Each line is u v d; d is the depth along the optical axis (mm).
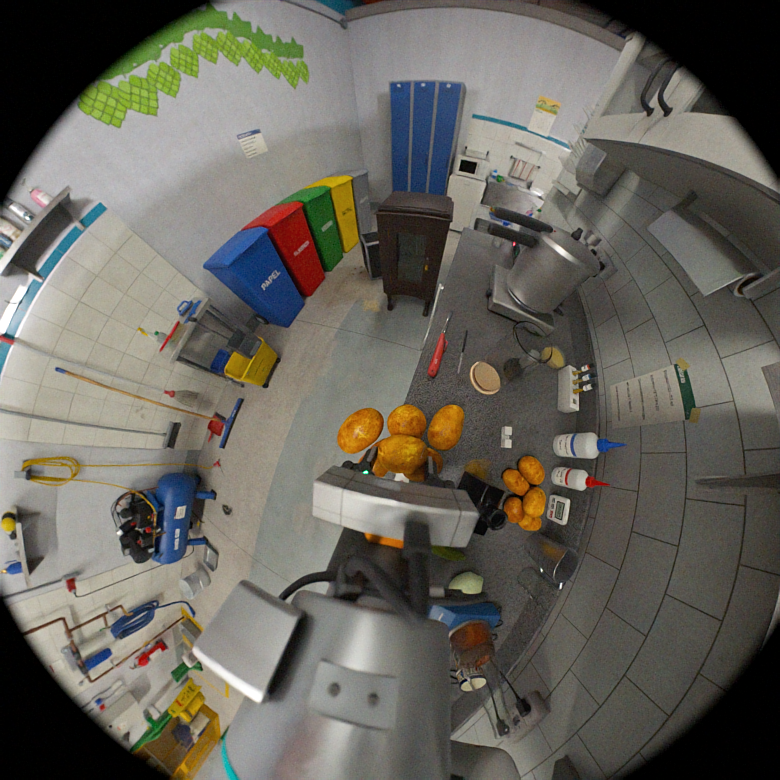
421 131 872
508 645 216
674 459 122
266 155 592
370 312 1600
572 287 309
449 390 449
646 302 203
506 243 668
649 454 178
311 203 982
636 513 163
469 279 565
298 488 1194
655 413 181
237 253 719
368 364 1452
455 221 1905
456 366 467
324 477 80
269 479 1205
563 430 414
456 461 403
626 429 251
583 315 443
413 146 1073
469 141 957
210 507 1101
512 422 425
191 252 635
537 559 270
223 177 480
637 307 233
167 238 432
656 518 119
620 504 207
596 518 250
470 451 409
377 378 1418
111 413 413
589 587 170
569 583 219
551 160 765
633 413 239
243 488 1174
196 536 995
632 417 240
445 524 68
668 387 156
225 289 1062
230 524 1073
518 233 289
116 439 449
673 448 129
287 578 969
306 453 1267
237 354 1183
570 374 403
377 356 1470
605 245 309
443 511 69
